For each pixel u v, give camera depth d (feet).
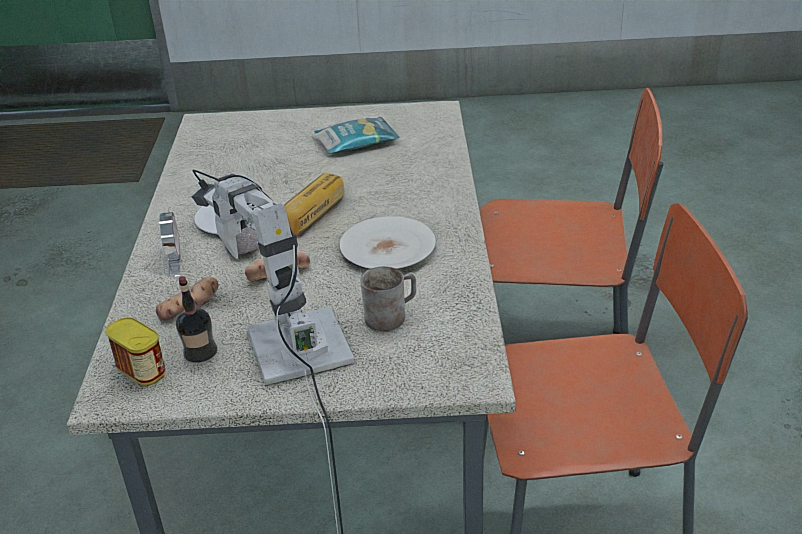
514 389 6.553
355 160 7.448
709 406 5.739
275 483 7.882
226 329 5.704
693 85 14.136
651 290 6.625
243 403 5.149
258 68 13.782
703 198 11.418
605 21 13.536
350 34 13.537
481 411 5.107
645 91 7.772
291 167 7.395
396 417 5.115
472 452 5.482
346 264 6.234
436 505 7.613
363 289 5.506
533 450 6.057
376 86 13.997
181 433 5.317
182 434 5.321
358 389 5.205
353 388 5.213
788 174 11.815
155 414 5.106
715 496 7.569
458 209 6.759
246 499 7.750
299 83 13.935
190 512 7.659
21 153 13.179
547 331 9.412
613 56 13.835
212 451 8.222
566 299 9.841
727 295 5.546
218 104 14.089
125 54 13.817
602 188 11.719
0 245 11.196
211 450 8.233
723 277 5.617
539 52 13.766
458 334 5.571
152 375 5.283
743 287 9.886
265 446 8.246
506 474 5.930
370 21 13.435
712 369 5.712
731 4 13.446
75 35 13.636
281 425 5.304
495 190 11.789
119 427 5.098
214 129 8.022
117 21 13.536
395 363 5.375
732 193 11.487
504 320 9.589
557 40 13.679
